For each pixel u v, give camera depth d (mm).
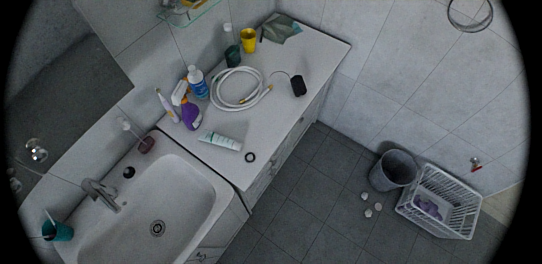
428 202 1521
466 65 885
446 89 1027
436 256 1394
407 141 1456
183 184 958
